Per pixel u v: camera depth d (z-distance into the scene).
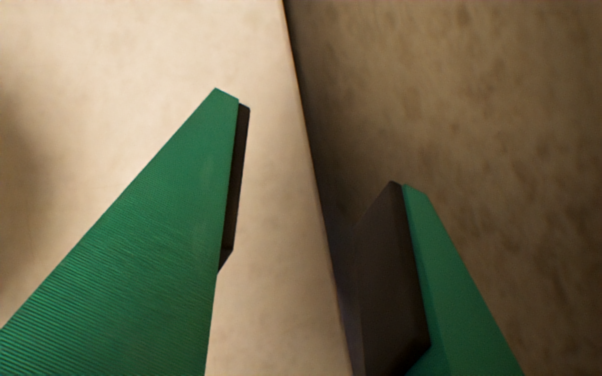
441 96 0.196
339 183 0.251
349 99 0.231
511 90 0.175
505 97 0.177
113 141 0.217
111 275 0.068
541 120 0.170
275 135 0.235
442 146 0.202
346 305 0.274
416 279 0.094
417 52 0.198
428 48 0.194
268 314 0.247
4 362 0.055
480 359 0.085
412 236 0.102
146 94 0.218
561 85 0.163
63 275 0.065
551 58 0.163
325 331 0.257
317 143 0.255
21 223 0.212
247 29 0.225
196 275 0.073
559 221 0.175
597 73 0.154
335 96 0.237
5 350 0.056
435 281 0.094
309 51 0.242
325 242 0.250
